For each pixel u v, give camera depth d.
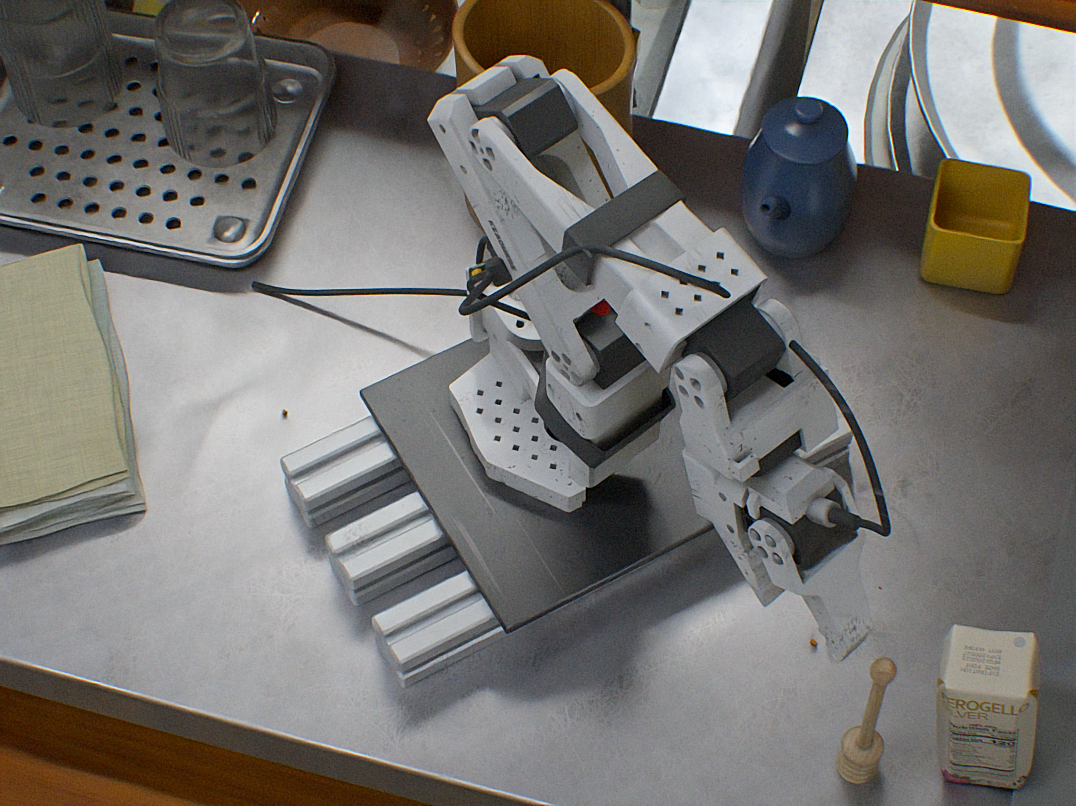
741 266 0.864
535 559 1.048
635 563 1.047
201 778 1.371
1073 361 1.148
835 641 0.939
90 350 1.126
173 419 1.138
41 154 1.226
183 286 1.184
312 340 1.163
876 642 1.062
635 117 1.242
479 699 1.049
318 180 1.221
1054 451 1.119
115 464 1.093
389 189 1.217
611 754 1.033
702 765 1.029
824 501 0.890
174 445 1.129
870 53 1.662
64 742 1.385
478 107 0.907
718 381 0.853
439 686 1.053
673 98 1.458
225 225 1.199
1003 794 1.018
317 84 1.250
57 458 1.092
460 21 1.102
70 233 1.184
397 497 1.110
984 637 0.949
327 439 1.094
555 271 0.934
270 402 1.142
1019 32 1.526
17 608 1.079
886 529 0.859
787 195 1.136
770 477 0.898
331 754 1.039
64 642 1.068
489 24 1.140
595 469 1.018
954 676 0.940
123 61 1.263
